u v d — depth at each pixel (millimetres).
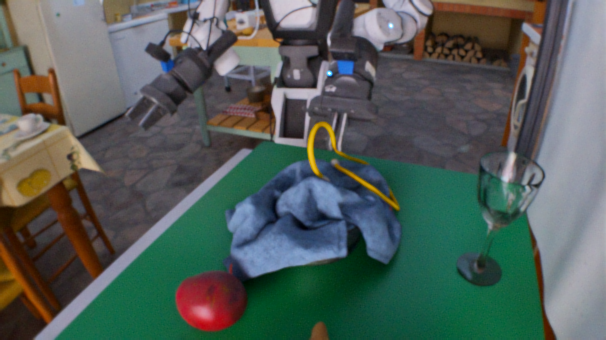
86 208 1371
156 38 3368
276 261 414
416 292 452
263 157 789
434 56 4507
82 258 1170
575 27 446
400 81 3750
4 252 750
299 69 1097
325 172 573
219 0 984
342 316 425
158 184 2077
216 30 763
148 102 743
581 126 406
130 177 2159
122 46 2998
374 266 497
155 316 423
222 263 509
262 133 2253
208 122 2396
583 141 397
